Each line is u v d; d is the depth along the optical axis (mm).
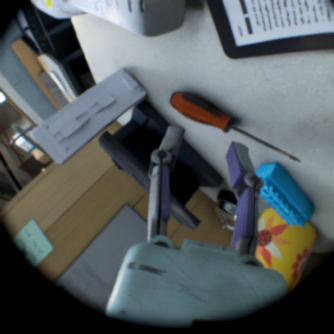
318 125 124
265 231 222
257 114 159
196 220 258
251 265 57
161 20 119
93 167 445
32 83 1883
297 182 182
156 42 180
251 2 93
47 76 1851
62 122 214
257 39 106
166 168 94
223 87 164
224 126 170
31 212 372
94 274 328
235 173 111
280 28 93
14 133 6761
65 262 332
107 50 260
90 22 236
